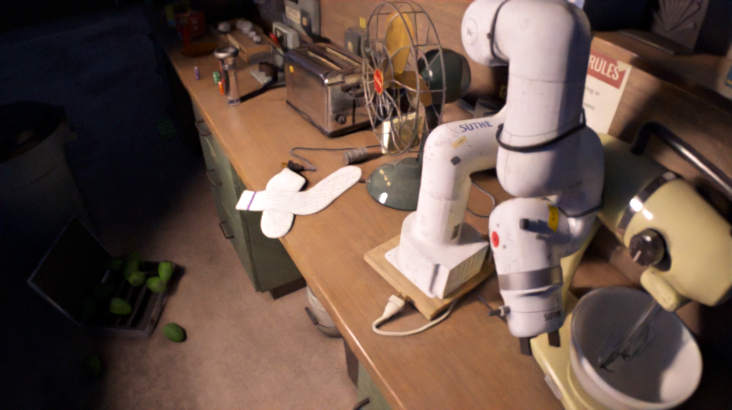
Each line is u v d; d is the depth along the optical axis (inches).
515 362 24.52
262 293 72.14
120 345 62.11
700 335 25.31
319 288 28.90
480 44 17.10
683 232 14.80
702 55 24.14
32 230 66.59
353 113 44.99
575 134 15.54
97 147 108.46
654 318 19.17
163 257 77.68
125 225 84.24
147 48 174.81
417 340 25.75
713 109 20.92
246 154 41.83
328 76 40.66
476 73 37.77
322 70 41.10
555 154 15.60
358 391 33.09
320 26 61.50
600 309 22.87
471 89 39.06
